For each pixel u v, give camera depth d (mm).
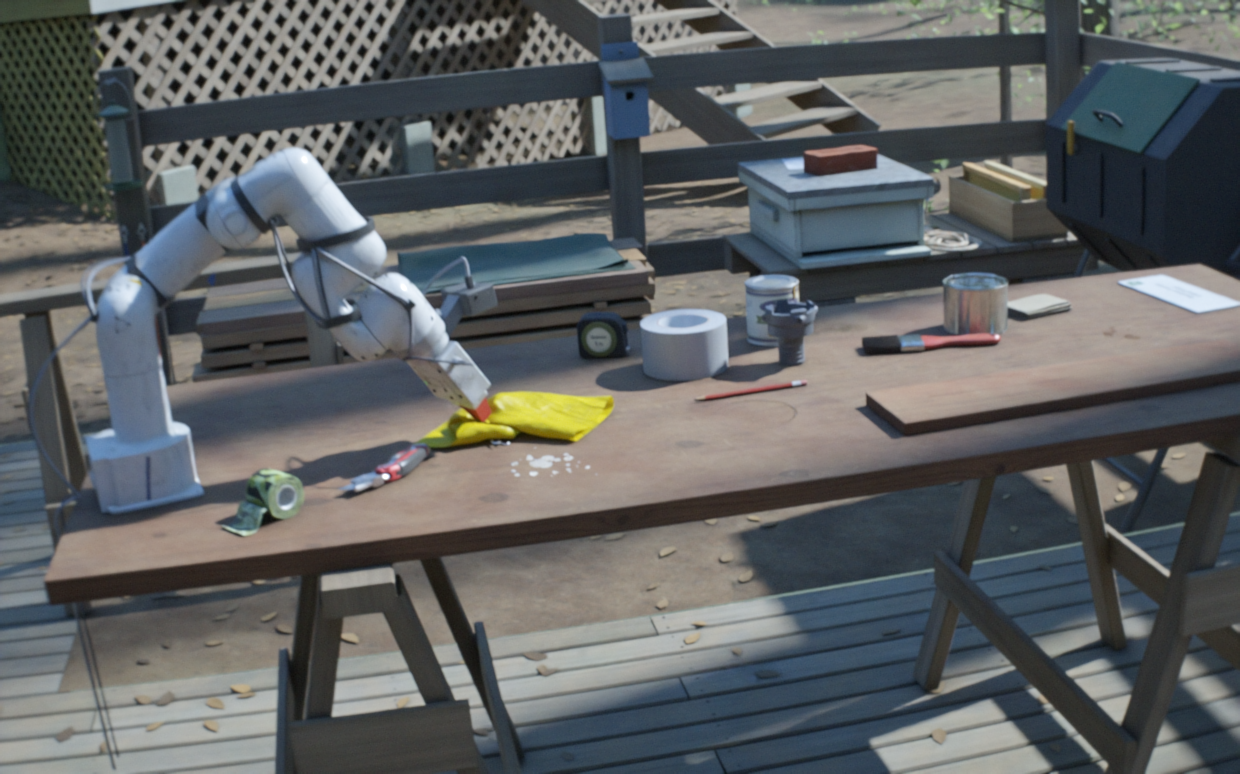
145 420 1860
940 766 2530
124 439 1865
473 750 1832
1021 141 5184
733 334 2450
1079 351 2245
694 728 2721
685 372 2225
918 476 1853
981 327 2344
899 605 3139
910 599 3162
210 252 1950
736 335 2444
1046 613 3045
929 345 2290
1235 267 3137
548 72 4770
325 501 1853
